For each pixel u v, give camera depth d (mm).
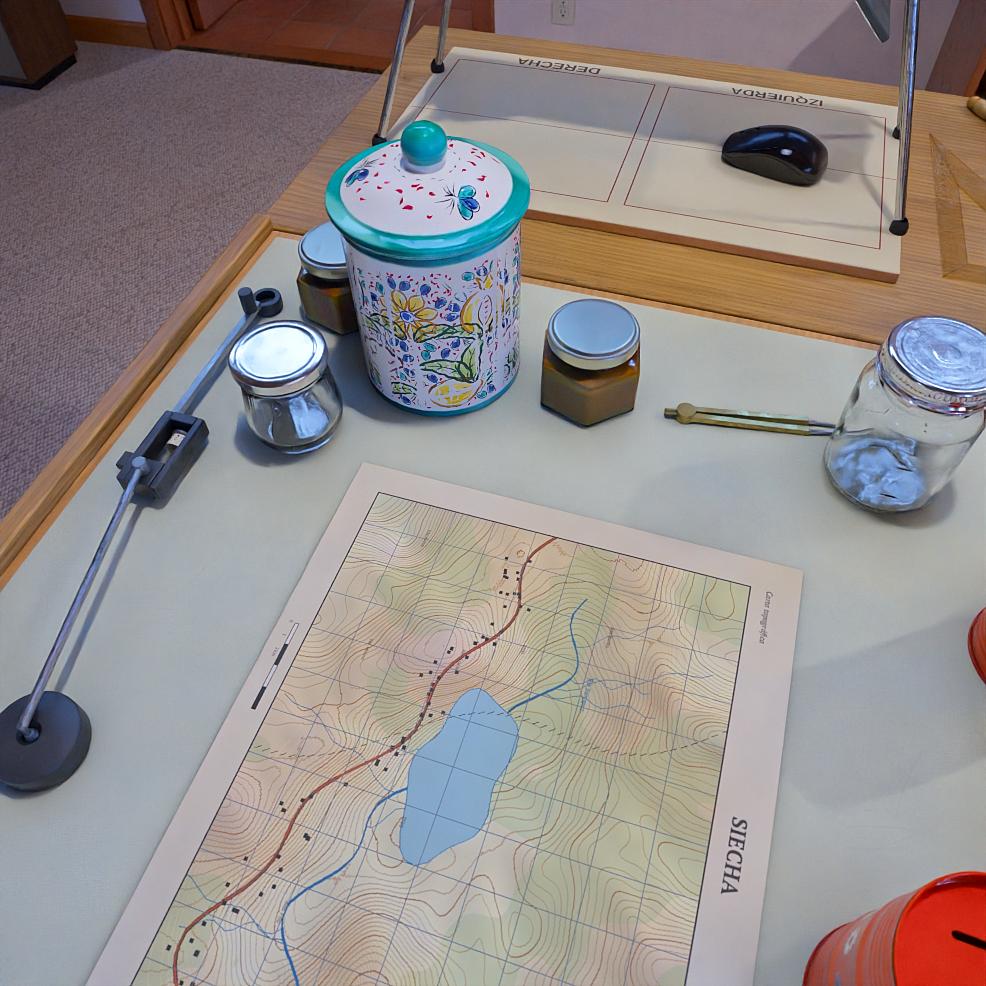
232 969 399
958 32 2028
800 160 757
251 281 726
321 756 463
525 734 468
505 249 531
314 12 3147
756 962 398
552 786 450
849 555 539
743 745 461
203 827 440
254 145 2557
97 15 2971
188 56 2949
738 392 630
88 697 491
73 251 2249
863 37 2253
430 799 447
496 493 577
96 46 3028
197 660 504
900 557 537
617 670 490
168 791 456
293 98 2732
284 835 437
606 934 405
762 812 438
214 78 2838
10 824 446
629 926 406
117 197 2404
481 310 551
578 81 908
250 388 540
